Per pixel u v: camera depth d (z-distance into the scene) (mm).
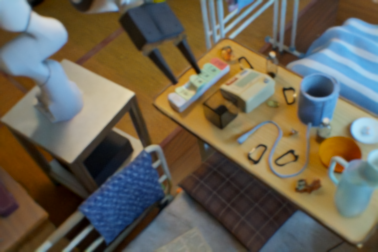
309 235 1522
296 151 1295
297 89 1425
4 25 1357
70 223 1378
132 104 1789
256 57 1527
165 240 1577
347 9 1970
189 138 2295
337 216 1168
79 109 1739
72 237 2059
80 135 1679
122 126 2395
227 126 1377
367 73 1715
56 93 1626
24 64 1450
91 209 1402
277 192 1233
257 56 1529
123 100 1752
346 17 2005
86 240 2041
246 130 1359
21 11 1349
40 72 1515
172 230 1597
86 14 2974
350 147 1247
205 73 1474
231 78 1447
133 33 907
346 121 1333
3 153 2390
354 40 1788
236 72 1499
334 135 1310
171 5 2919
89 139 1663
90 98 1780
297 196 1214
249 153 1304
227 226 1517
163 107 1445
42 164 2049
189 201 1655
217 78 1480
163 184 2159
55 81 1584
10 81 2697
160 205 1729
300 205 1193
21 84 2672
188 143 2278
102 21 2912
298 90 1423
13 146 2409
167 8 975
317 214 1178
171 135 2319
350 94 1704
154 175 1560
